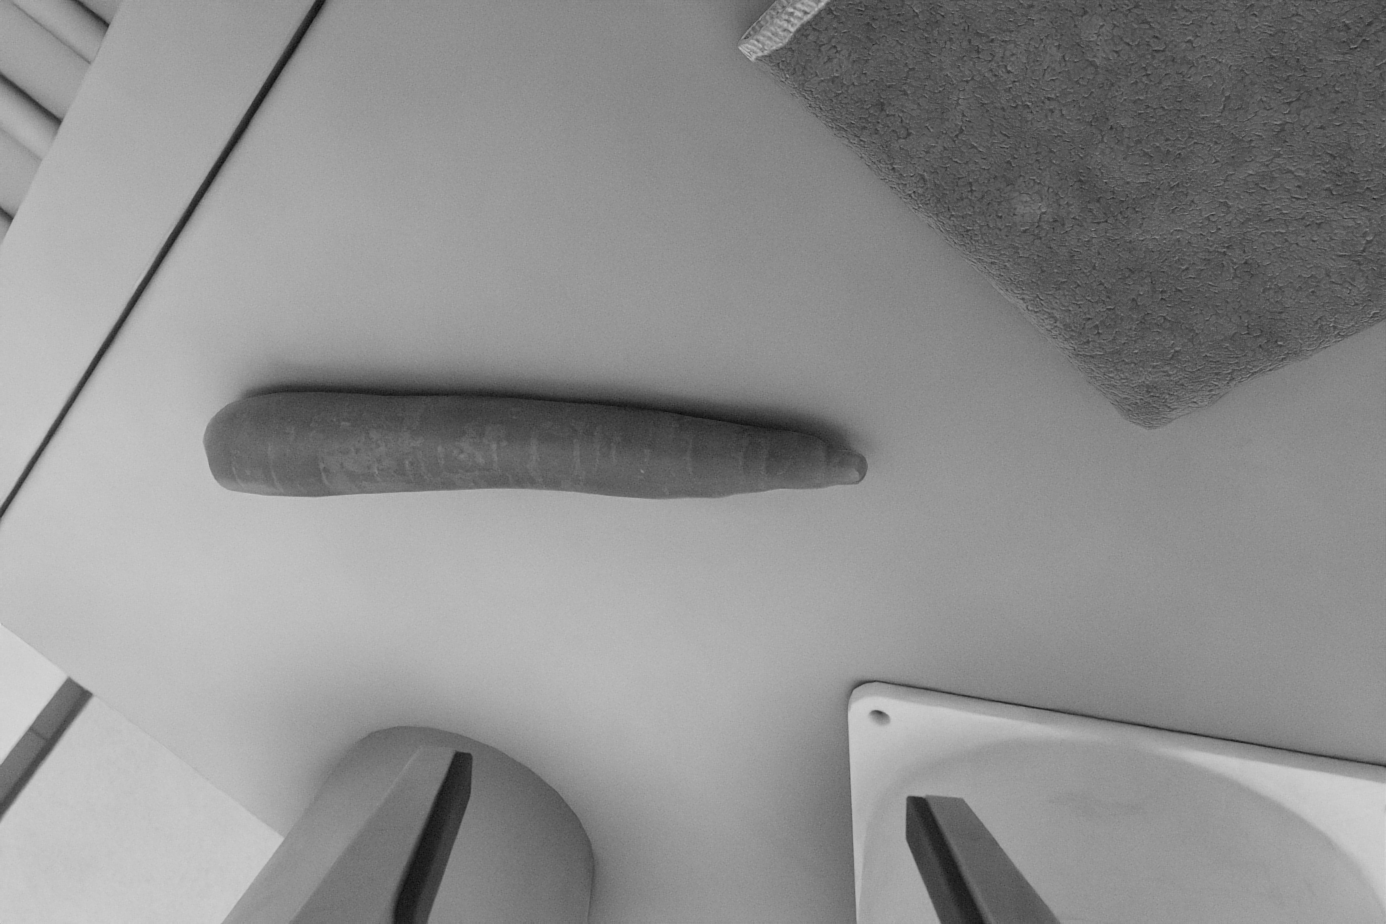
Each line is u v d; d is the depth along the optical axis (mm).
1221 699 284
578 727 365
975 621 297
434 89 277
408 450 301
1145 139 223
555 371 304
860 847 340
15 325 364
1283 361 232
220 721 427
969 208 238
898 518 290
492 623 356
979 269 244
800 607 314
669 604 329
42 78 482
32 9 474
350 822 358
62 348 362
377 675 385
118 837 1635
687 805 365
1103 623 285
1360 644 265
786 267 269
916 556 294
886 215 255
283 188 305
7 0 482
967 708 305
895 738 317
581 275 288
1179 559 270
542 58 264
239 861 1697
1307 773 279
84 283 345
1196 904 257
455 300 304
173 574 396
